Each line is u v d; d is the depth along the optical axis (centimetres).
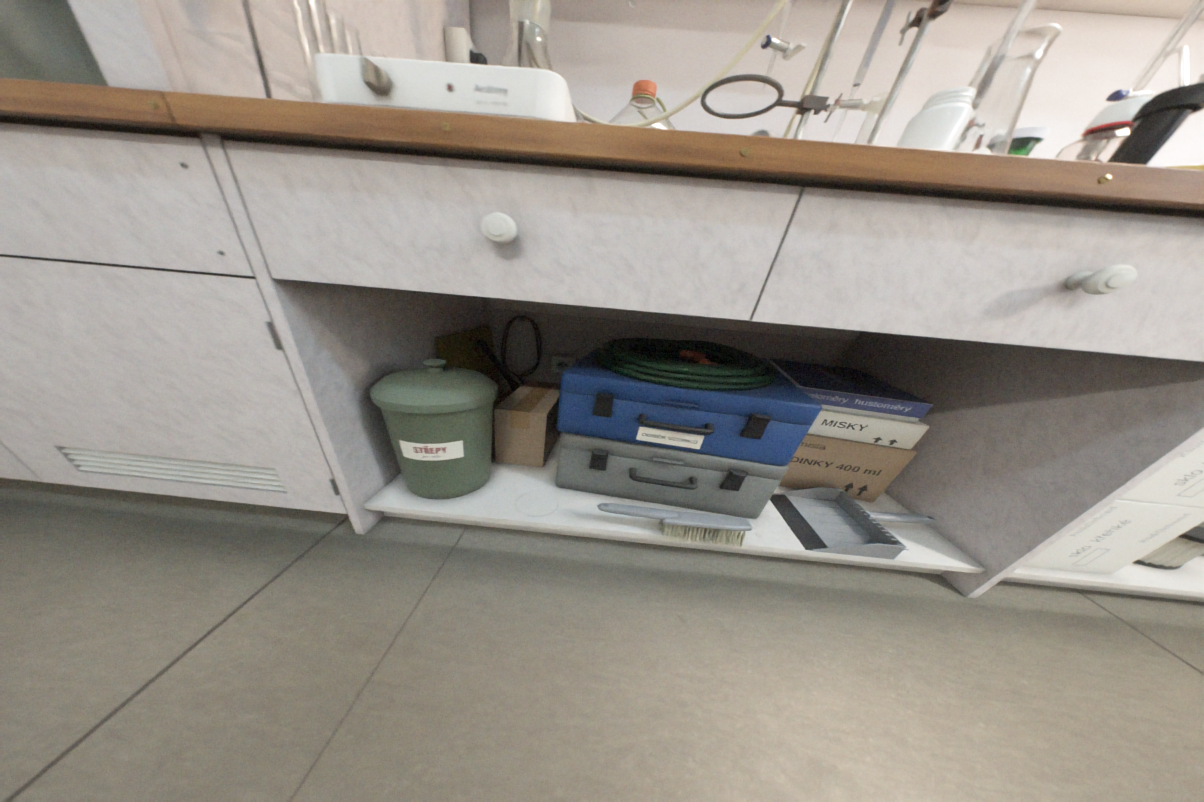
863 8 70.2
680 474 65.8
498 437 77.9
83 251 39.3
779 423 56.8
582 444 66.1
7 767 32.8
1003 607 61.5
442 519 70.0
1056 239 31.9
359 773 34.5
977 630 56.5
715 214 32.8
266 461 56.2
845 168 28.7
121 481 61.9
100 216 37.0
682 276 36.1
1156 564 64.8
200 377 47.8
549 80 30.0
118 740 35.3
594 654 47.6
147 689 39.6
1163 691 49.4
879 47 73.0
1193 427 42.2
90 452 58.8
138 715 37.3
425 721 38.9
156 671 41.3
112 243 38.5
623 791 34.8
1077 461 51.7
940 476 71.3
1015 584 67.2
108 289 41.6
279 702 39.5
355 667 43.6
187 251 38.4
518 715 40.2
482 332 103.2
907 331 37.5
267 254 37.9
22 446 58.6
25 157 34.4
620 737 39.0
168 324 43.6
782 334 103.5
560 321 111.0
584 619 52.5
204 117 30.0
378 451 65.1
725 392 57.0
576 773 35.8
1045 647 54.5
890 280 34.8
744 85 77.7
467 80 30.2
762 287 36.7
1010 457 60.0
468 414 57.7
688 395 57.5
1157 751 42.1
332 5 42.8
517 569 60.5
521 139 29.3
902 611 58.9
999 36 70.9
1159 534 55.9
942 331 37.2
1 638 43.3
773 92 78.0
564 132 28.8
